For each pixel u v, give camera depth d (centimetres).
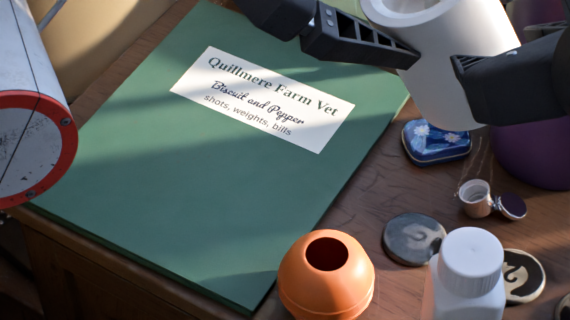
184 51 122.3
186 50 122.4
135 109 117.2
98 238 107.7
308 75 120.2
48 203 109.7
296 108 117.3
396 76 120.1
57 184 111.2
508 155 112.1
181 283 105.4
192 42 123.1
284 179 111.6
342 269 97.9
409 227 108.7
